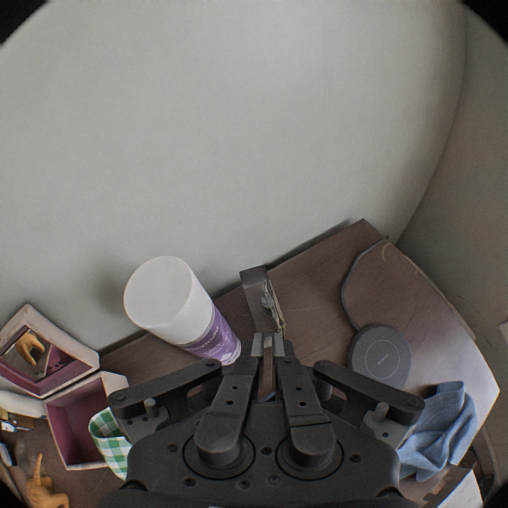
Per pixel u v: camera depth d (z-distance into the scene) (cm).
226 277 30.2
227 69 10.5
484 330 44.1
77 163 9.8
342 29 9.2
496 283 36.8
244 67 10.8
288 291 28.4
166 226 18.5
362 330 23.2
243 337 25.3
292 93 14.2
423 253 68.8
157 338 25.8
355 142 22.5
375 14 7.1
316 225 32.7
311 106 16.0
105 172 11.7
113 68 6.6
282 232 29.2
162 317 9.7
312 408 5.5
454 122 31.0
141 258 19.5
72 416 16.9
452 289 58.8
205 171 16.6
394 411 5.0
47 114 5.8
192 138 13.7
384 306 25.3
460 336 19.9
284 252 33.6
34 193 8.6
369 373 19.8
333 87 14.9
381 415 5.1
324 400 8.5
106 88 7.4
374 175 30.8
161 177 14.8
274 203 24.0
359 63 13.0
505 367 30.2
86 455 13.3
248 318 26.7
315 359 22.7
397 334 21.9
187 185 16.7
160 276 11.2
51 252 12.5
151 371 23.1
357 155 24.7
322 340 24.0
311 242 36.0
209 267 26.5
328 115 17.6
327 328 24.8
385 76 15.2
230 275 30.3
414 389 17.9
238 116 14.1
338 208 32.4
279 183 22.0
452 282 58.0
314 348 23.5
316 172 23.5
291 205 25.9
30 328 10.7
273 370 10.5
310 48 10.8
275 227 27.5
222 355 18.8
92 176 11.2
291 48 10.4
